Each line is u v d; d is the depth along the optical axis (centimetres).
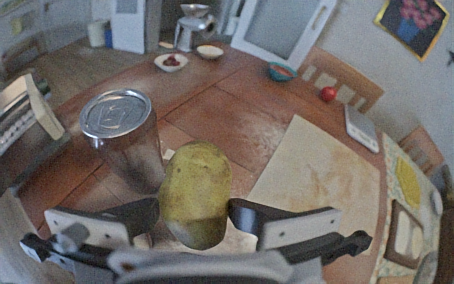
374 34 67.1
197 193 10.9
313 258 5.2
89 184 20.9
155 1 129.8
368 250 21.9
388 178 38.2
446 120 58.4
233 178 28.2
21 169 10.4
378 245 23.1
